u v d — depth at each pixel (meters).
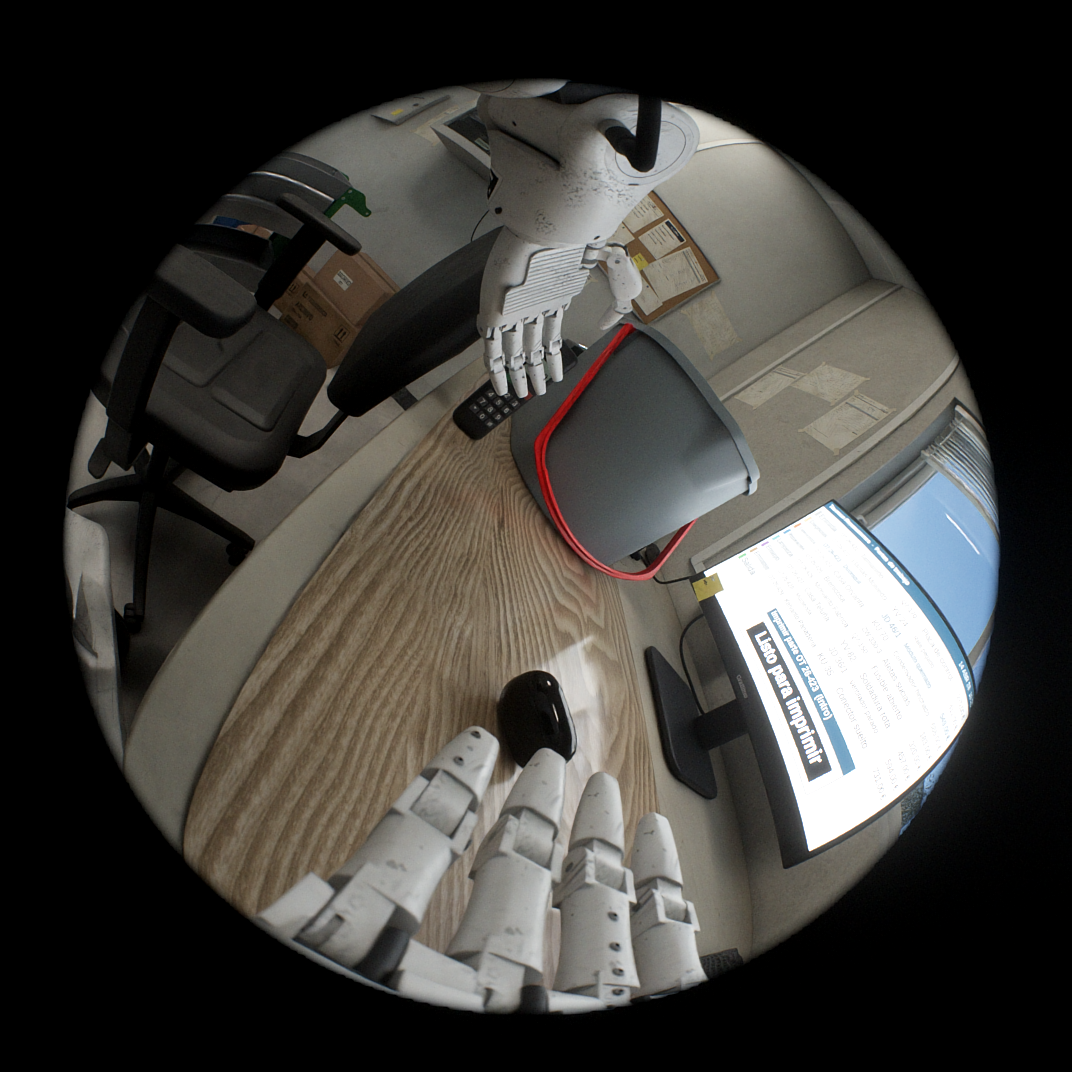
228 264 0.678
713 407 0.395
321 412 1.399
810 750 0.331
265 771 0.103
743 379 1.597
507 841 0.059
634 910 0.060
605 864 0.066
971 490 0.474
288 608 0.153
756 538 0.967
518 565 0.368
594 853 0.069
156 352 0.209
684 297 1.615
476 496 0.374
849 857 0.300
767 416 1.283
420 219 1.427
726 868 0.368
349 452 1.436
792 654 0.441
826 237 1.228
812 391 1.169
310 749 0.124
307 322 1.430
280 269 0.560
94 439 0.454
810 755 0.326
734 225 1.347
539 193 0.134
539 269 0.205
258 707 0.115
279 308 1.426
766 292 1.539
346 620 0.176
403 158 1.189
